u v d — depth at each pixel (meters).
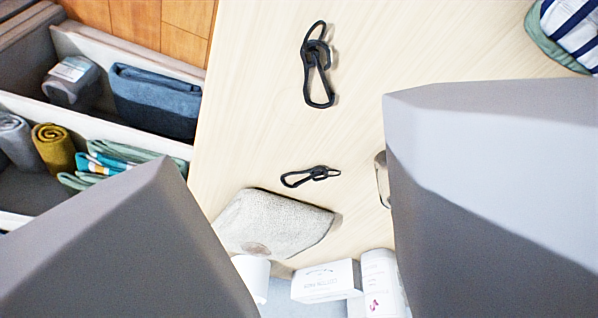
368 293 0.557
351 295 0.649
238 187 0.425
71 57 1.112
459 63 0.250
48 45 1.048
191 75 1.211
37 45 0.996
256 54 0.250
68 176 0.833
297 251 0.511
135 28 1.129
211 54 0.252
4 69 0.891
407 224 0.059
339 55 0.248
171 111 1.219
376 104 0.289
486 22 0.221
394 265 0.573
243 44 0.242
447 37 0.231
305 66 0.249
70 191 0.864
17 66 0.938
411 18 0.220
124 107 1.192
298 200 0.449
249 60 0.254
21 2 0.992
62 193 1.058
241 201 0.408
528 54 0.241
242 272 0.613
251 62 0.256
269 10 0.219
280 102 0.292
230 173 0.396
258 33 0.234
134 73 1.118
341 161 0.366
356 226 0.516
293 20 0.225
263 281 0.623
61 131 0.889
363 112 0.299
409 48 0.240
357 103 0.289
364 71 0.259
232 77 0.270
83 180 0.841
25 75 0.983
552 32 0.182
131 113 1.205
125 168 0.904
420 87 0.055
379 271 0.561
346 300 0.868
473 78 0.261
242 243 0.487
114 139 0.935
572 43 0.187
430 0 0.210
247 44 0.242
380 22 0.224
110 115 1.337
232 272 0.071
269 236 0.436
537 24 0.200
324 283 0.654
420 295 0.061
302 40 0.238
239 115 0.308
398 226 0.073
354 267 0.638
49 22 1.018
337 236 0.554
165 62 1.190
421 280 0.057
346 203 0.451
